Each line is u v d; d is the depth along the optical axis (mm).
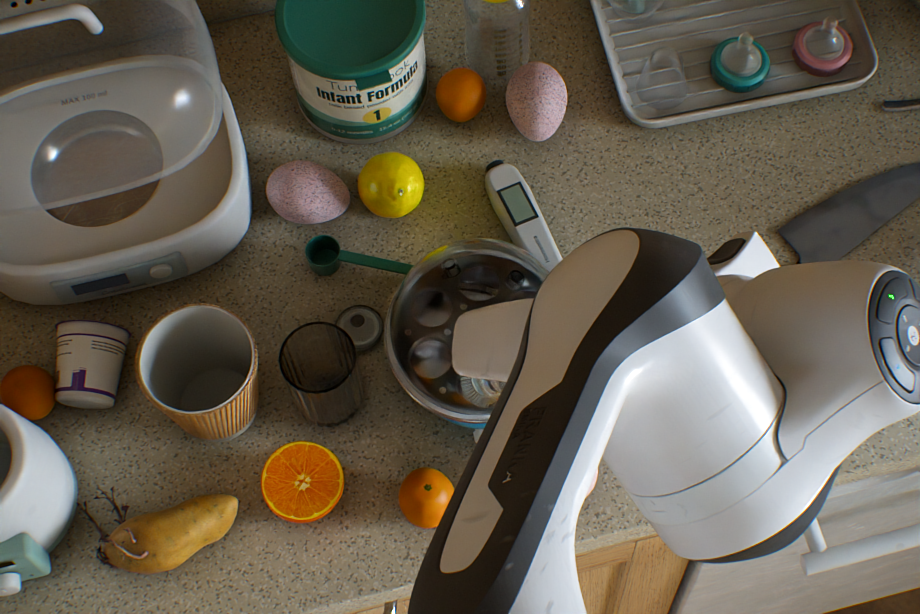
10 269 1361
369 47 1393
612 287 722
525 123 1460
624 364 707
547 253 1421
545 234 1429
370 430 1380
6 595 1294
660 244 739
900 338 760
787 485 752
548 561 641
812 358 769
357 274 1444
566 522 656
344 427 1382
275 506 1321
